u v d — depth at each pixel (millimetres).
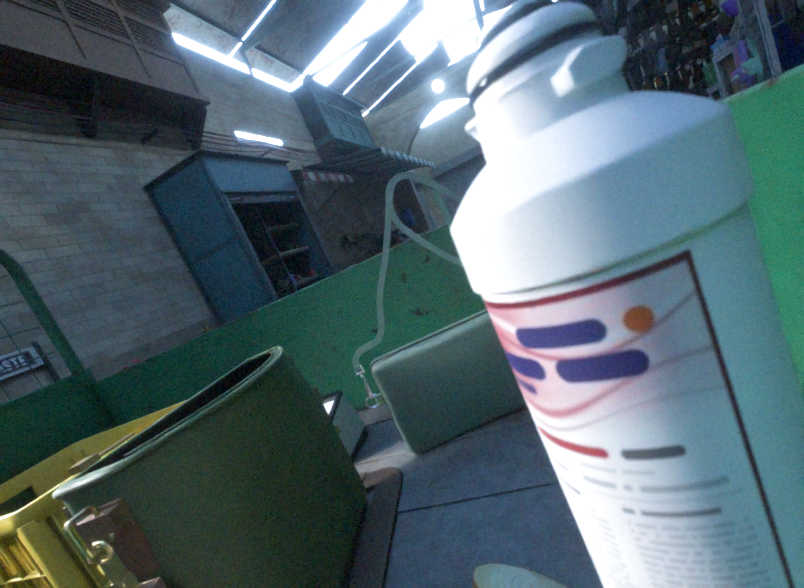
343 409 641
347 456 475
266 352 470
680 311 85
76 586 501
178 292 3842
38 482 800
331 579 352
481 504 405
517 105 97
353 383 789
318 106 7538
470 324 518
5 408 830
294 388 400
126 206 3656
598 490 110
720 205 82
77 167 3367
